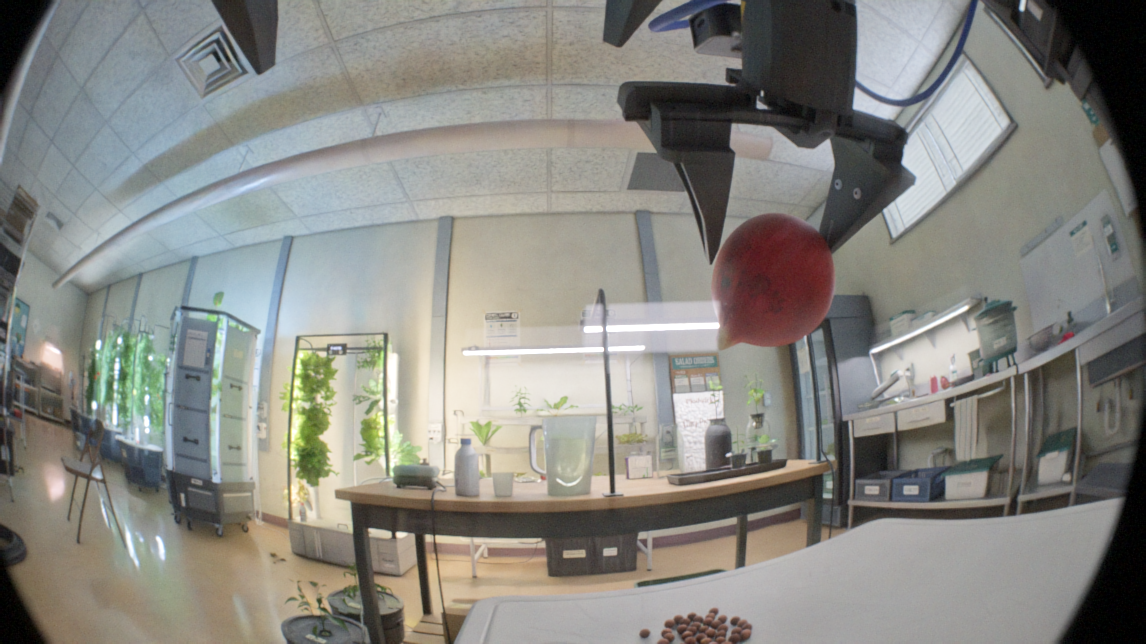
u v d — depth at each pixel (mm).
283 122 2118
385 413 2492
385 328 3401
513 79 2141
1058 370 498
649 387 3277
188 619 663
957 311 1489
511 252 3593
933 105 1413
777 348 3365
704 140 138
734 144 2144
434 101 2258
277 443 3094
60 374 2244
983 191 1153
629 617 325
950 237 1631
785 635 210
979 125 983
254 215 3140
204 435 2099
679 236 3652
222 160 2257
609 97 2309
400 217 3601
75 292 3022
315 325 3406
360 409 3207
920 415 1576
